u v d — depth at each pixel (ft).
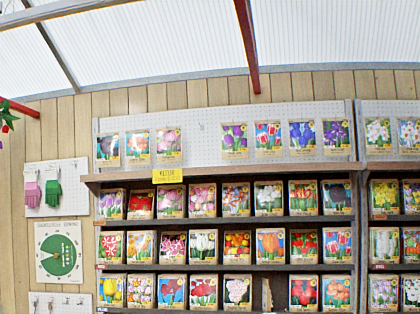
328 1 6.233
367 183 7.301
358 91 7.291
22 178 9.834
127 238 8.651
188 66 8.275
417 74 6.837
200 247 8.090
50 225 9.632
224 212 7.976
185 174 7.726
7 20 6.719
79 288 9.560
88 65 8.623
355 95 7.328
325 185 7.308
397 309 7.237
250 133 8.000
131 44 7.959
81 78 9.002
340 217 7.122
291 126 7.540
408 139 6.759
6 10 7.465
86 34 7.859
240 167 7.386
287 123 7.745
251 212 8.109
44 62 8.672
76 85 9.020
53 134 9.497
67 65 8.572
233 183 7.991
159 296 8.415
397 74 6.980
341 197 7.151
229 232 8.254
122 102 8.908
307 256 7.540
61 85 9.273
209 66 8.183
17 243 9.992
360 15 6.304
